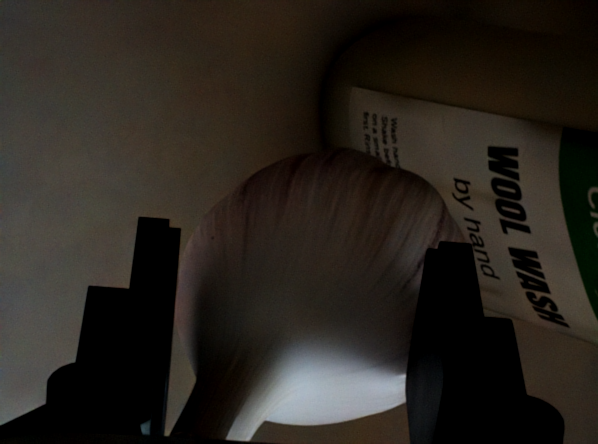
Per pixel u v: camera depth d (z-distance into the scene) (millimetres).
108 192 433
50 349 432
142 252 281
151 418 267
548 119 389
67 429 245
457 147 413
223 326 300
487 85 409
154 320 265
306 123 463
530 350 522
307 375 301
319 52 461
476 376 261
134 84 432
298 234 301
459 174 415
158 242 284
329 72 459
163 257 280
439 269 288
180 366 454
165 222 289
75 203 429
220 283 303
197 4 438
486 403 260
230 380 291
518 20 497
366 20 468
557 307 410
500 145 400
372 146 441
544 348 525
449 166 417
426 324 288
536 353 523
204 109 445
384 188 307
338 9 462
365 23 468
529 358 522
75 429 246
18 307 425
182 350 454
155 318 266
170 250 285
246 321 299
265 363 296
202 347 302
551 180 387
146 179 439
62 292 431
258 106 454
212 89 445
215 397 288
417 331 298
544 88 395
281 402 299
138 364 260
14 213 420
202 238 309
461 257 289
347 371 304
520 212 401
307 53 459
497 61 414
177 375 454
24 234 423
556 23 505
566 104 386
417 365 295
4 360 426
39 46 416
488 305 441
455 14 484
